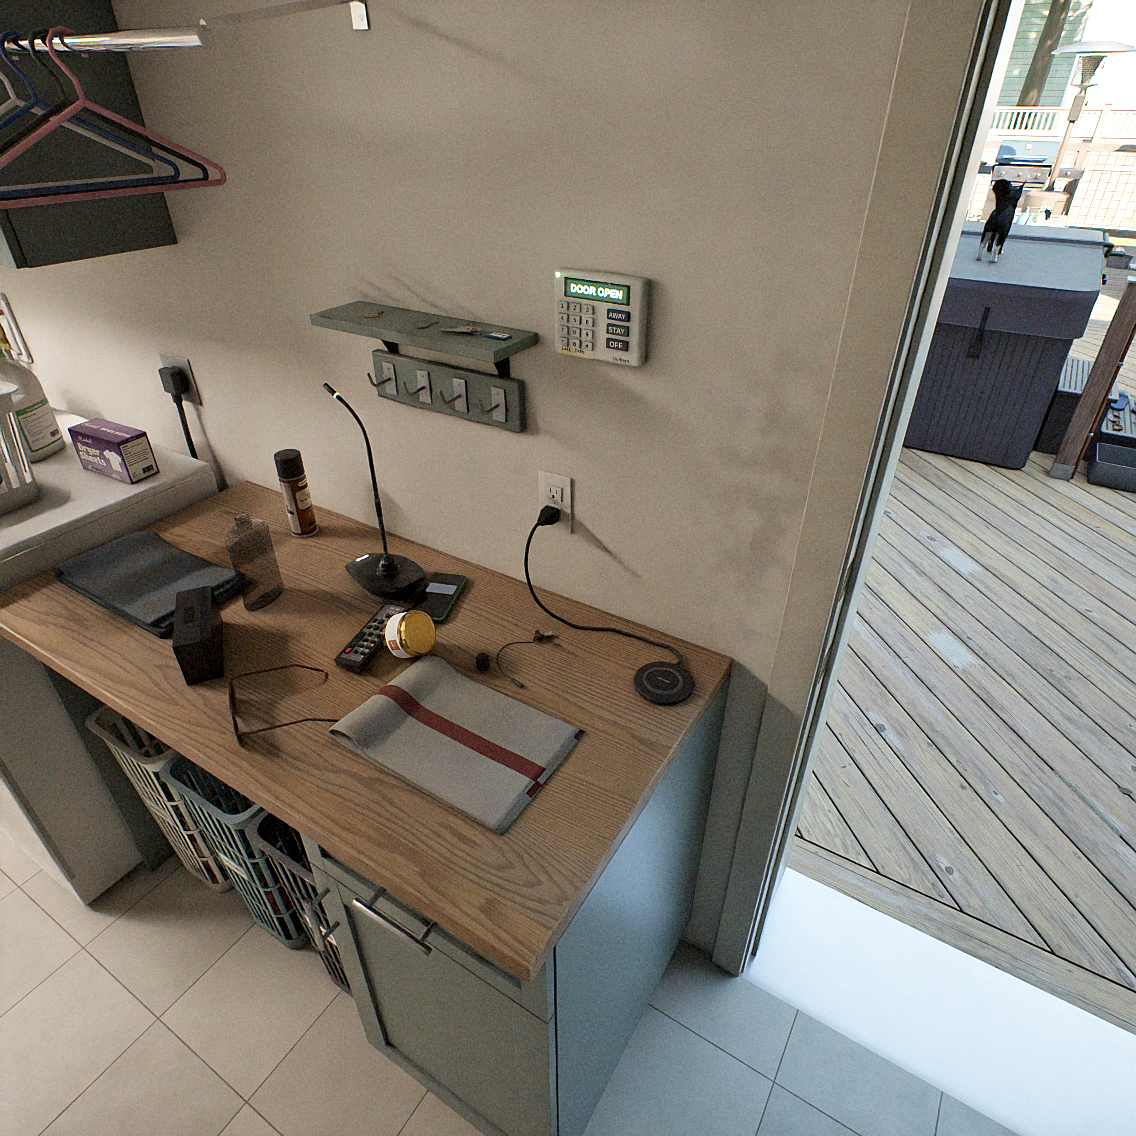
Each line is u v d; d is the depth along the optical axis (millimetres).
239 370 1639
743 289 960
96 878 1828
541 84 974
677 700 1164
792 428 1015
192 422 1851
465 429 1351
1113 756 2268
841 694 2499
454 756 1070
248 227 1404
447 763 1057
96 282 1780
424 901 887
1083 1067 1541
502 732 1110
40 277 1911
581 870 921
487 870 921
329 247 1316
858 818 2074
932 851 1984
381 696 1146
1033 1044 1578
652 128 925
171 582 1418
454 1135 1444
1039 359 3663
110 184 1251
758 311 963
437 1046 1279
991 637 2759
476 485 1407
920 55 739
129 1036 1594
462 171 1099
